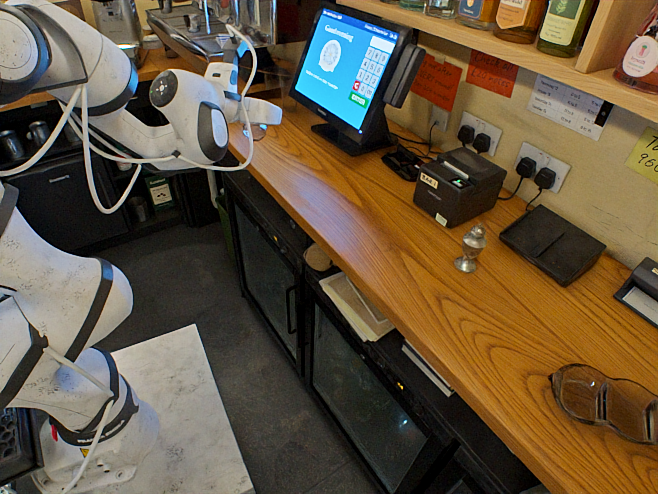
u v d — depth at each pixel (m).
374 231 0.953
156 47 2.028
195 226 2.458
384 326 0.931
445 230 0.971
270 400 1.635
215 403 0.750
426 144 1.313
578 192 0.954
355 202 1.039
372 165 1.189
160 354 0.823
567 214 1.000
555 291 0.832
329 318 1.122
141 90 1.786
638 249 0.871
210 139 0.696
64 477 0.604
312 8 1.338
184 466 0.658
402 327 0.764
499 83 1.029
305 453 1.478
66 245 1.984
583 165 0.919
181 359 0.817
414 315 0.766
